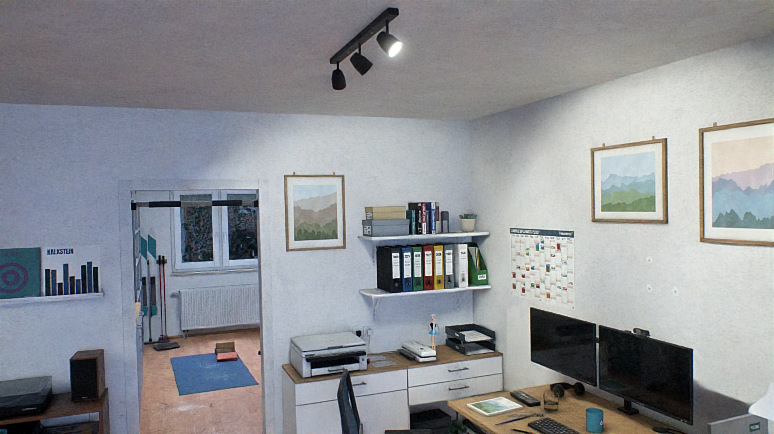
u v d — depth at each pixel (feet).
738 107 8.013
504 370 13.759
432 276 13.547
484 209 14.394
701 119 8.572
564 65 9.081
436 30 7.109
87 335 11.722
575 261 11.293
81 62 8.218
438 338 14.713
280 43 7.522
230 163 12.731
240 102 11.661
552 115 11.815
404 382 12.760
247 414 16.694
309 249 13.359
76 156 11.600
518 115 12.924
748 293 7.957
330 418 12.136
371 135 13.955
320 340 12.726
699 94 8.589
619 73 9.729
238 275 27.835
